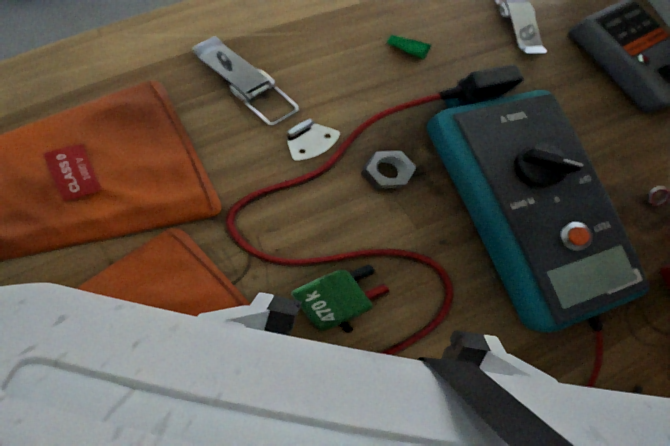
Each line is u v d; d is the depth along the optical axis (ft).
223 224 1.158
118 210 1.086
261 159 1.199
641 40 1.331
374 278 1.195
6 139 1.084
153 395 0.314
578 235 1.129
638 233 1.341
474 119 1.157
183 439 0.277
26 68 1.139
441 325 1.203
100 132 1.123
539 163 1.113
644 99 1.367
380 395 0.358
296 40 1.267
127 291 1.061
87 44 1.175
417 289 1.208
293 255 1.173
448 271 1.228
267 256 1.145
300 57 1.261
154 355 0.352
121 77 1.176
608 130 1.382
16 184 1.062
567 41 1.415
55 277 1.075
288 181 1.183
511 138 1.165
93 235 1.088
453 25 1.355
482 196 1.152
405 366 0.409
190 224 1.146
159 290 1.076
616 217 1.179
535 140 1.175
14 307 0.371
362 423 0.318
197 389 0.321
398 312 1.191
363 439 0.311
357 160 1.238
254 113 1.215
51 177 1.070
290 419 0.316
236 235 1.141
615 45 1.315
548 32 1.409
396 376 0.390
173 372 0.335
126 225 1.102
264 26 1.260
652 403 0.407
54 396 0.288
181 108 1.188
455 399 0.369
